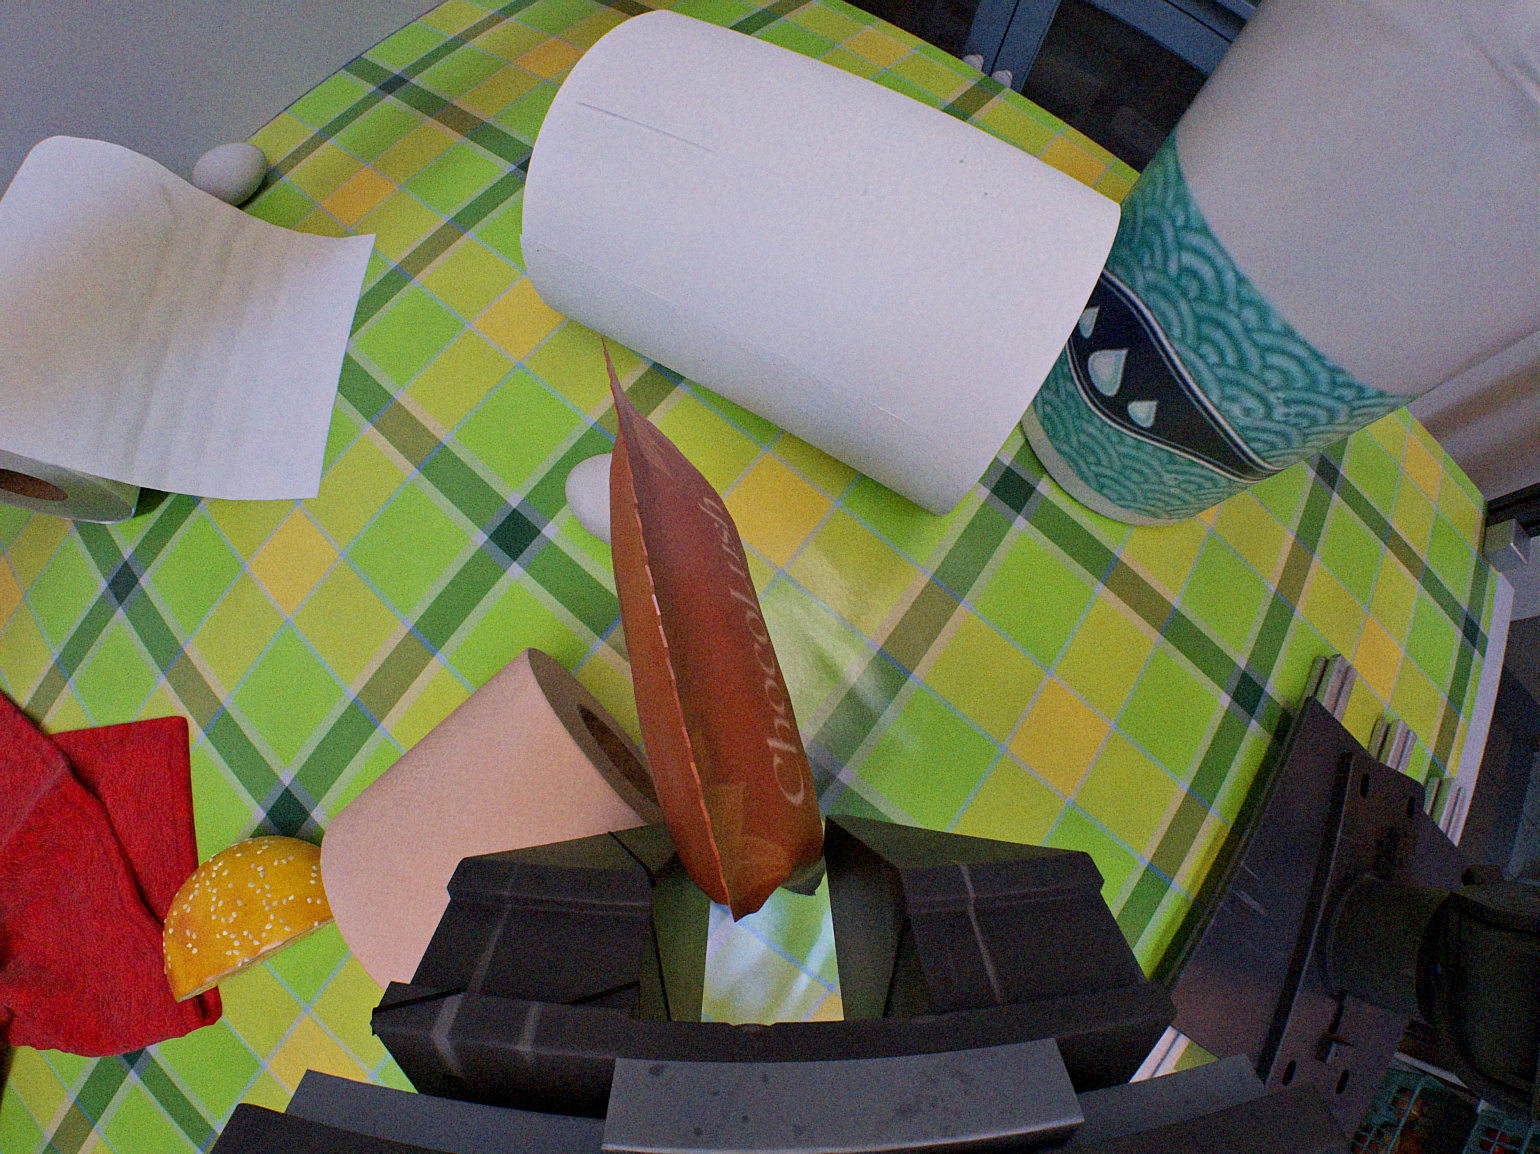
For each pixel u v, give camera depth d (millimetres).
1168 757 288
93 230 208
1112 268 226
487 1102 50
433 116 364
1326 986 224
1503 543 326
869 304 191
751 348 215
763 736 78
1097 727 290
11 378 180
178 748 247
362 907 155
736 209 189
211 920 190
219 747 253
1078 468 296
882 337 194
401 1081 223
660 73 186
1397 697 307
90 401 212
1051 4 656
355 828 171
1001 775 281
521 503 297
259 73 327
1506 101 78
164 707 254
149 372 241
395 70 378
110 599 265
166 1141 195
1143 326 216
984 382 190
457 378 312
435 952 57
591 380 317
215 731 255
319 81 371
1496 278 107
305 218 336
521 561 290
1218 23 545
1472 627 326
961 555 307
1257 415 199
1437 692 311
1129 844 276
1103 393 253
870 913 86
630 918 64
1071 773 283
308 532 285
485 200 345
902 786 277
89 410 212
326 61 364
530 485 300
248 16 292
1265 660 306
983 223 178
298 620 273
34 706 244
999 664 295
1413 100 96
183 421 259
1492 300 113
